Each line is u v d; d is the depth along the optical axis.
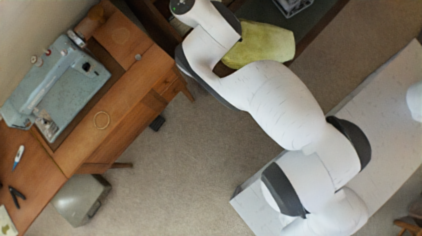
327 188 0.524
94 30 1.244
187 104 1.945
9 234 1.155
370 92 1.171
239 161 1.868
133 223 1.874
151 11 1.076
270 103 0.526
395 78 1.168
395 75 1.169
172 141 1.922
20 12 0.959
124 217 1.884
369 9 1.922
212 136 1.904
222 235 1.817
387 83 1.168
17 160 1.190
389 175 1.119
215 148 1.892
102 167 1.439
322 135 0.528
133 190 1.902
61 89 1.193
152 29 1.482
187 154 1.903
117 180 1.920
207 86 0.670
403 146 1.128
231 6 1.206
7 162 1.206
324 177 0.516
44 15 1.079
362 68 1.874
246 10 1.198
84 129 1.187
